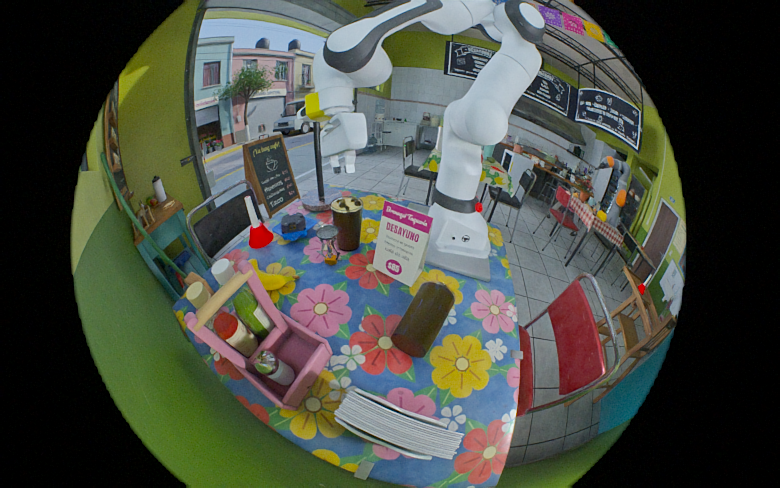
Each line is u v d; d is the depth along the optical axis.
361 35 0.172
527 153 2.908
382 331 0.324
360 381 0.249
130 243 0.297
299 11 0.916
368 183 2.846
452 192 0.428
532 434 0.418
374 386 0.243
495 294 0.394
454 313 0.357
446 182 0.428
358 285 0.405
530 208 2.788
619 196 0.839
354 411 0.127
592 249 1.927
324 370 0.257
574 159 3.536
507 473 0.200
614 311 0.450
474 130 0.277
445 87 4.306
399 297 0.386
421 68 4.153
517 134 4.221
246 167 1.511
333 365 0.266
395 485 0.194
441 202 0.458
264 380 0.217
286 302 0.353
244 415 0.264
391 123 5.089
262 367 0.172
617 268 1.517
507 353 0.275
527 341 0.547
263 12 0.667
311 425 0.180
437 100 4.666
